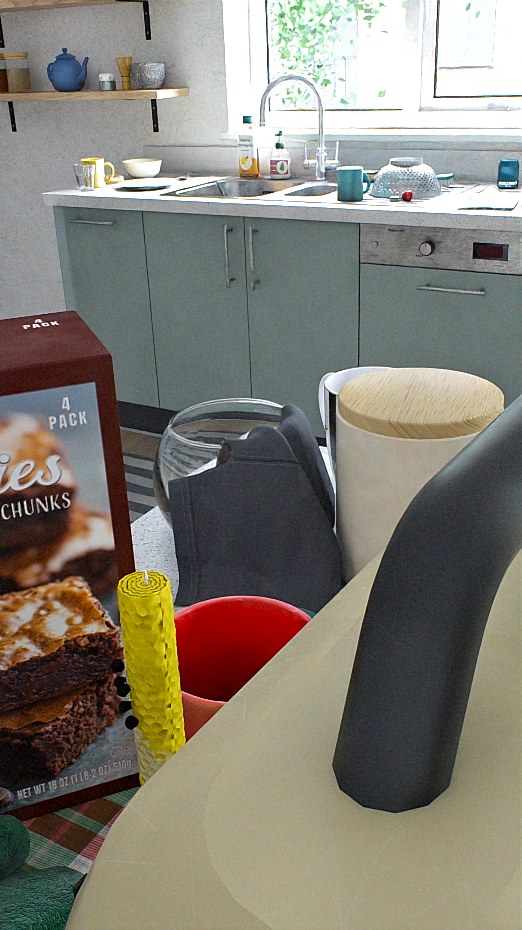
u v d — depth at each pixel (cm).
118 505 48.8
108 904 14.8
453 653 15.5
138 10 340.0
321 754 17.0
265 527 74.8
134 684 42.2
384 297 270.6
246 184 327.3
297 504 74.3
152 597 40.0
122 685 42.3
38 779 53.7
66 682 51.9
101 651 51.9
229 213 282.0
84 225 318.2
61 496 47.4
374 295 272.0
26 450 45.7
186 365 318.9
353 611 21.5
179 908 14.3
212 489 75.3
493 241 247.6
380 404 71.0
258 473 74.6
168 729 43.0
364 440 69.7
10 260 422.7
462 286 257.1
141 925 14.3
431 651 15.4
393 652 15.6
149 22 339.1
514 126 304.3
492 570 16.0
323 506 79.8
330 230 271.2
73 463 46.9
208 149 345.1
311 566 74.4
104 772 55.3
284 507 74.3
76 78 349.9
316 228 273.2
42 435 45.7
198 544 76.1
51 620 50.0
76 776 54.7
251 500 74.6
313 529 74.6
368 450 69.7
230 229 287.0
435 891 14.1
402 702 15.6
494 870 14.4
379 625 15.9
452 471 17.3
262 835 15.3
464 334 262.2
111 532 49.2
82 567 49.4
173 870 14.9
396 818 15.5
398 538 16.5
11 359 45.2
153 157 359.0
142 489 304.3
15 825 46.5
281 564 75.1
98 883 15.3
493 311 255.3
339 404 72.7
